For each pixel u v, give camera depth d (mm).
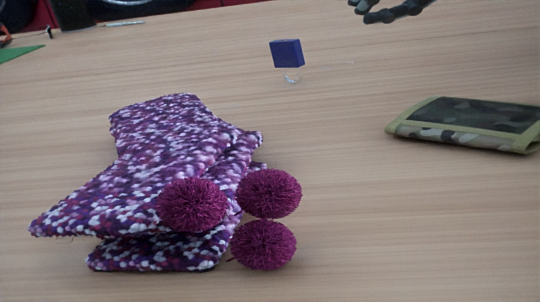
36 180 611
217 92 832
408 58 854
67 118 820
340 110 679
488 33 928
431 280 355
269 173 374
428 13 1159
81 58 1256
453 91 684
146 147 504
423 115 570
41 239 482
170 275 403
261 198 372
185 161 446
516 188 446
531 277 343
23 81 1116
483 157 505
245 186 373
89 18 1687
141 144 514
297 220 450
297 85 805
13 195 582
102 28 1666
